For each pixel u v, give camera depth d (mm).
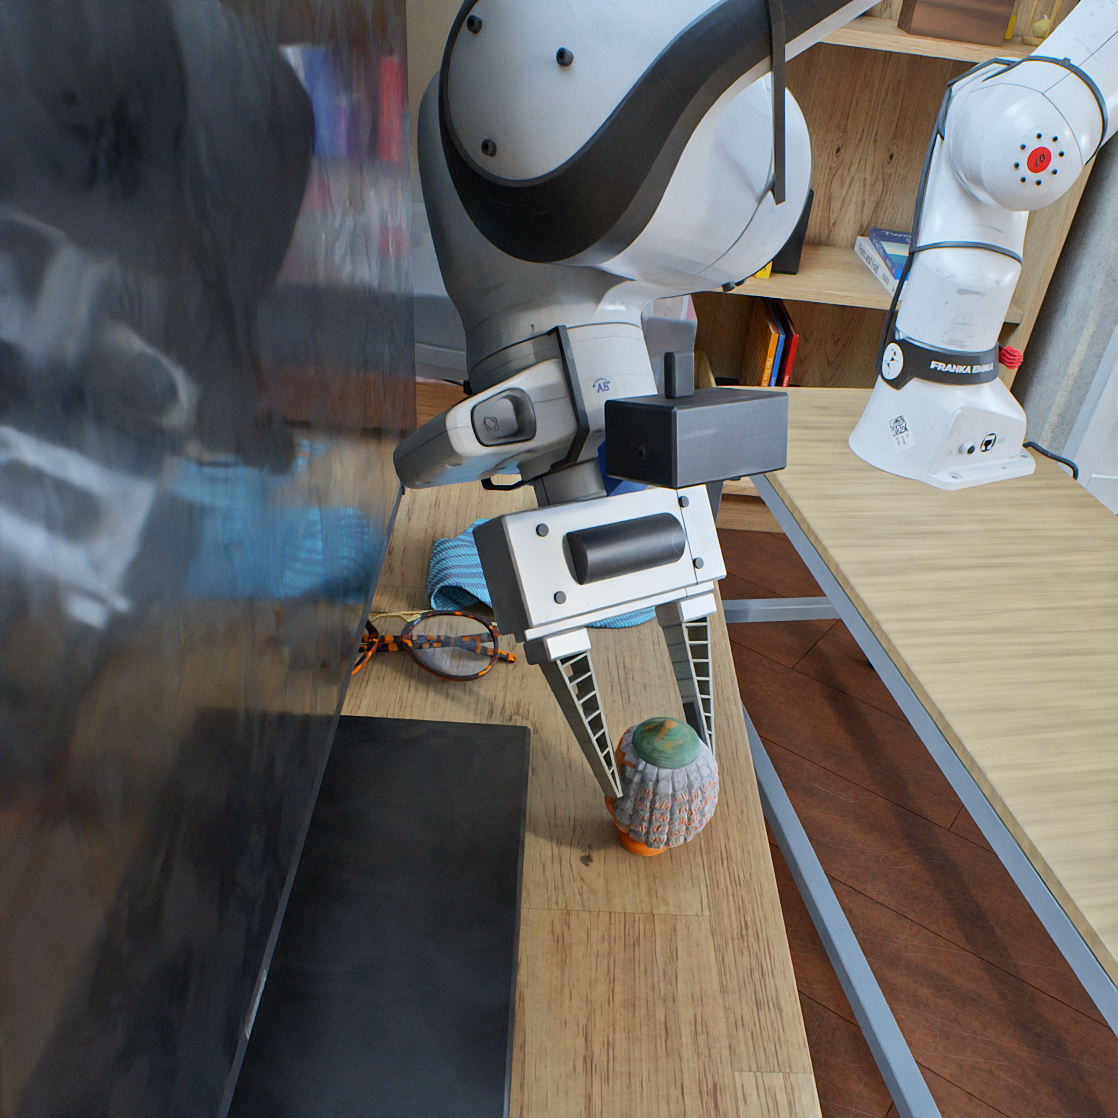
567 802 554
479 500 802
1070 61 864
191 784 276
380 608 674
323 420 413
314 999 428
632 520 484
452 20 1612
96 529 207
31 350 177
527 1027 444
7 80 164
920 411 1093
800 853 1121
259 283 312
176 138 238
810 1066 445
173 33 232
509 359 449
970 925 1244
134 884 240
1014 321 1669
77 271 192
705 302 1905
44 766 191
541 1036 441
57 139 182
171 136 234
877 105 1703
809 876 1096
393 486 620
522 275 443
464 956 453
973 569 985
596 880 513
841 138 1733
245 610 318
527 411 435
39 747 189
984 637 893
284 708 377
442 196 449
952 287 1015
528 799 552
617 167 329
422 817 515
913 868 1307
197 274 257
